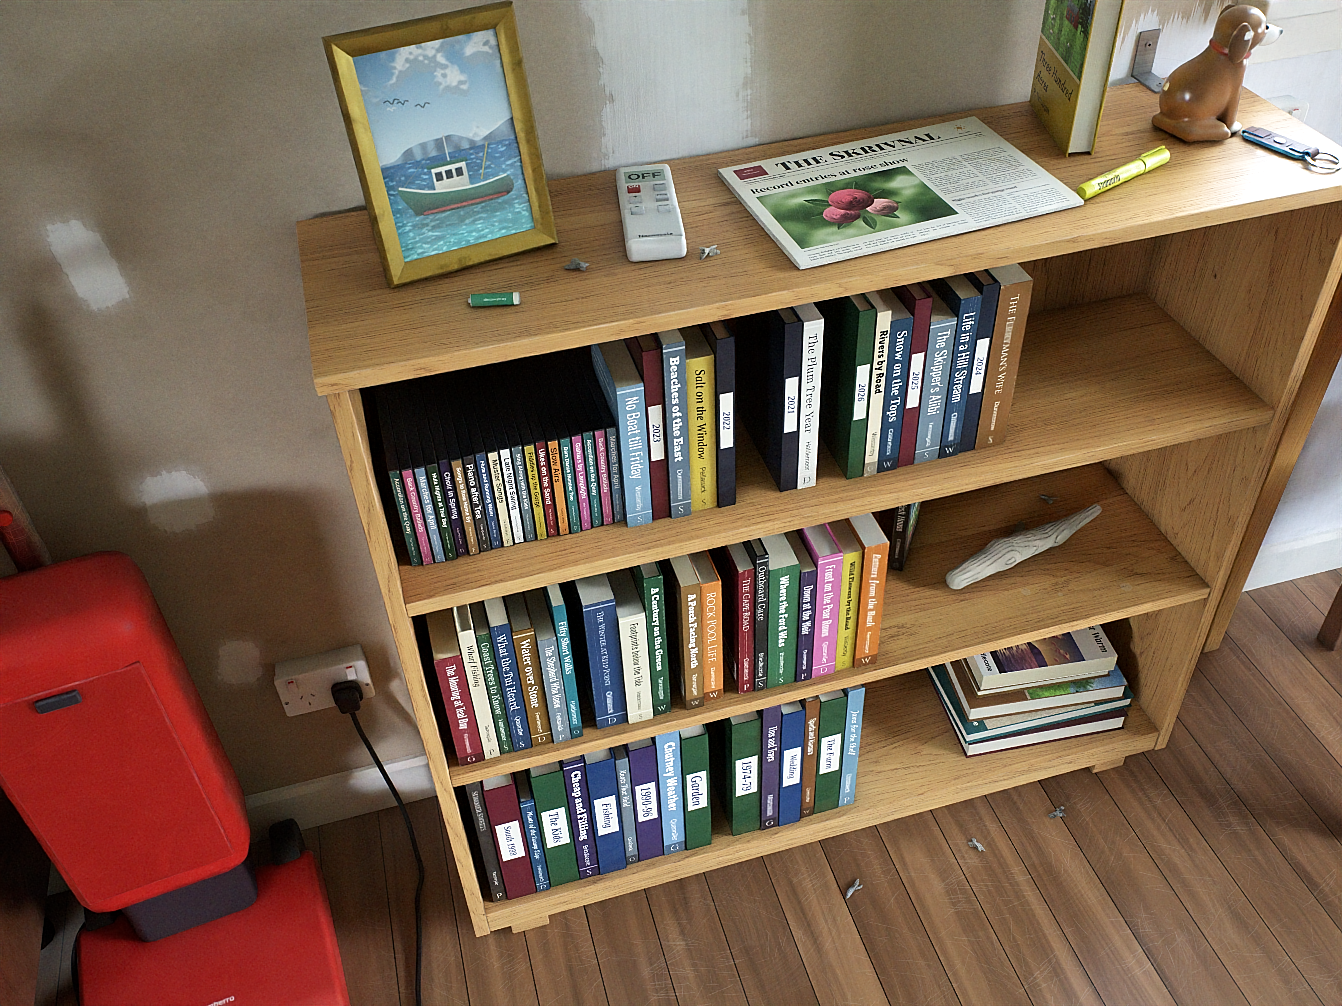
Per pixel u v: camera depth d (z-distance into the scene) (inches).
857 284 42.74
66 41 41.52
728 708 56.54
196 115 44.15
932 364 48.70
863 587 54.41
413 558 48.14
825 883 66.28
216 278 48.23
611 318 41.17
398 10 43.78
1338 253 48.64
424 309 42.00
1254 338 54.14
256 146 45.42
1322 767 70.77
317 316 41.90
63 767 50.23
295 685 61.31
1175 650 65.38
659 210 44.76
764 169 48.26
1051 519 65.23
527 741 54.87
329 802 69.20
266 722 64.48
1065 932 63.73
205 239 47.12
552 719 54.24
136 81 42.90
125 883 55.95
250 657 61.28
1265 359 53.74
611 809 59.74
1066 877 66.07
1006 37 51.15
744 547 52.87
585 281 43.00
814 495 50.72
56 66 41.92
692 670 54.78
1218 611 74.88
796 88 49.95
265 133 45.22
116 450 51.83
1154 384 55.54
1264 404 54.16
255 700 63.25
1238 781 70.24
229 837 57.10
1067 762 68.05
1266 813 68.63
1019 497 66.63
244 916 62.48
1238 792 69.70
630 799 59.92
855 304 46.32
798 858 67.47
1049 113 50.09
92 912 62.38
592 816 59.72
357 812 70.43
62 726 48.87
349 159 46.68
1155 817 68.65
